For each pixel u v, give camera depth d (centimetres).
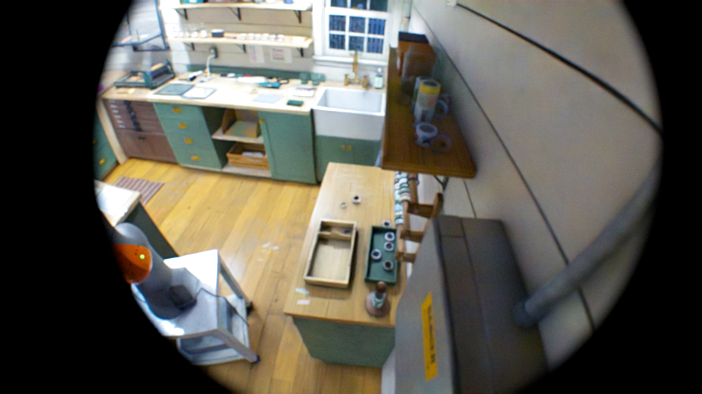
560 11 24.1
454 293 24.7
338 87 234.8
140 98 199.1
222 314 122.5
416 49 75.9
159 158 243.7
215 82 223.0
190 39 200.5
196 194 225.8
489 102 41.2
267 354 133.6
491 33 42.2
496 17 40.4
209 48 222.2
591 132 19.6
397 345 45.4
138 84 207.3
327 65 233.8
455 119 57.3
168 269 86.5
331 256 101.6
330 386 124.3
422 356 28.0
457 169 42.9
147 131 225.2
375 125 205.4
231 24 213.2
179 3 184.1
